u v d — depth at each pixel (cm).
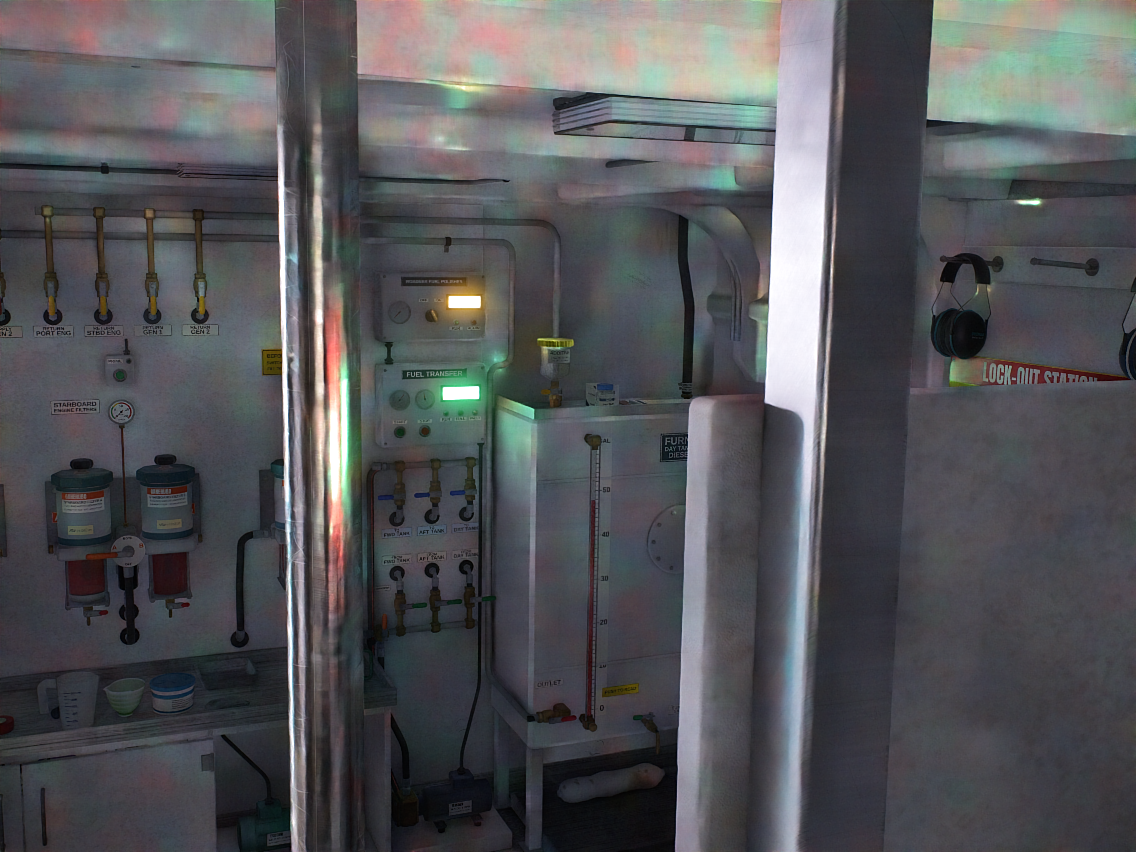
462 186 307.7
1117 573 40.4
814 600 32.3
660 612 359.8
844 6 30.0
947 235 278.8
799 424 32.4
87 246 320.3
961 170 176.4
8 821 296.1
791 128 32.2
